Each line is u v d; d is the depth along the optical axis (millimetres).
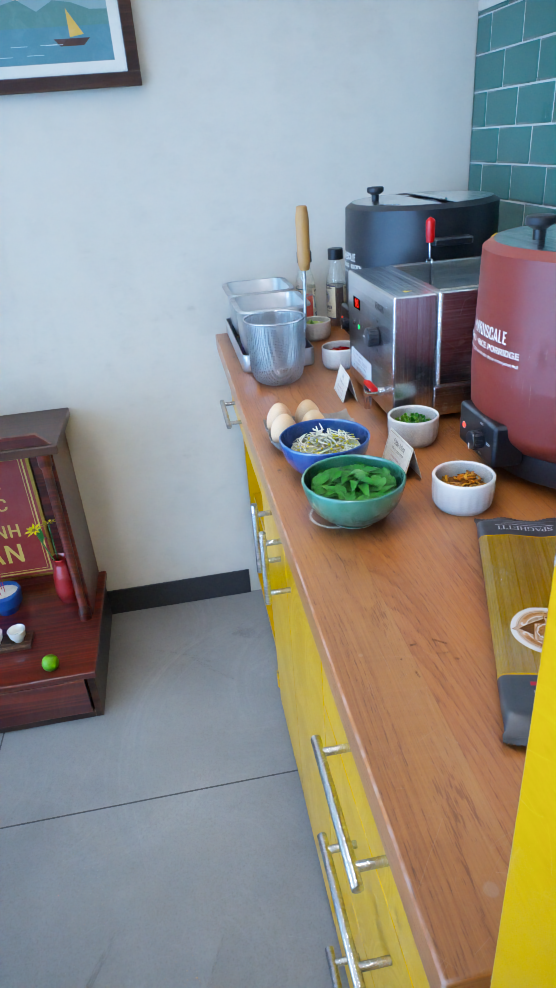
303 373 1397
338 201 1689
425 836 466
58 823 1485
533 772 214
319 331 1590
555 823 203
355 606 698
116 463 1912
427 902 427
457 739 538
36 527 1797
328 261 1753
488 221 1323
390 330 1045
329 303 1692
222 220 1663
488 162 1605
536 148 1394
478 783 501
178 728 1703
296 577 784
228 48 1499
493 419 869
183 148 1575
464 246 1310
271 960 1206
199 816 1475
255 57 1516
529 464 872
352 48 1540
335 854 998
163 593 2138
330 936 1235
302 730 1218
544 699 199
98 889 1345
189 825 1457
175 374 1822
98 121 1521
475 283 1282
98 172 1568
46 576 2023
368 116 1611
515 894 243
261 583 2034
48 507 1919
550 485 861
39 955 1242
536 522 783
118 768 1606
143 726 1717
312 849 1388
